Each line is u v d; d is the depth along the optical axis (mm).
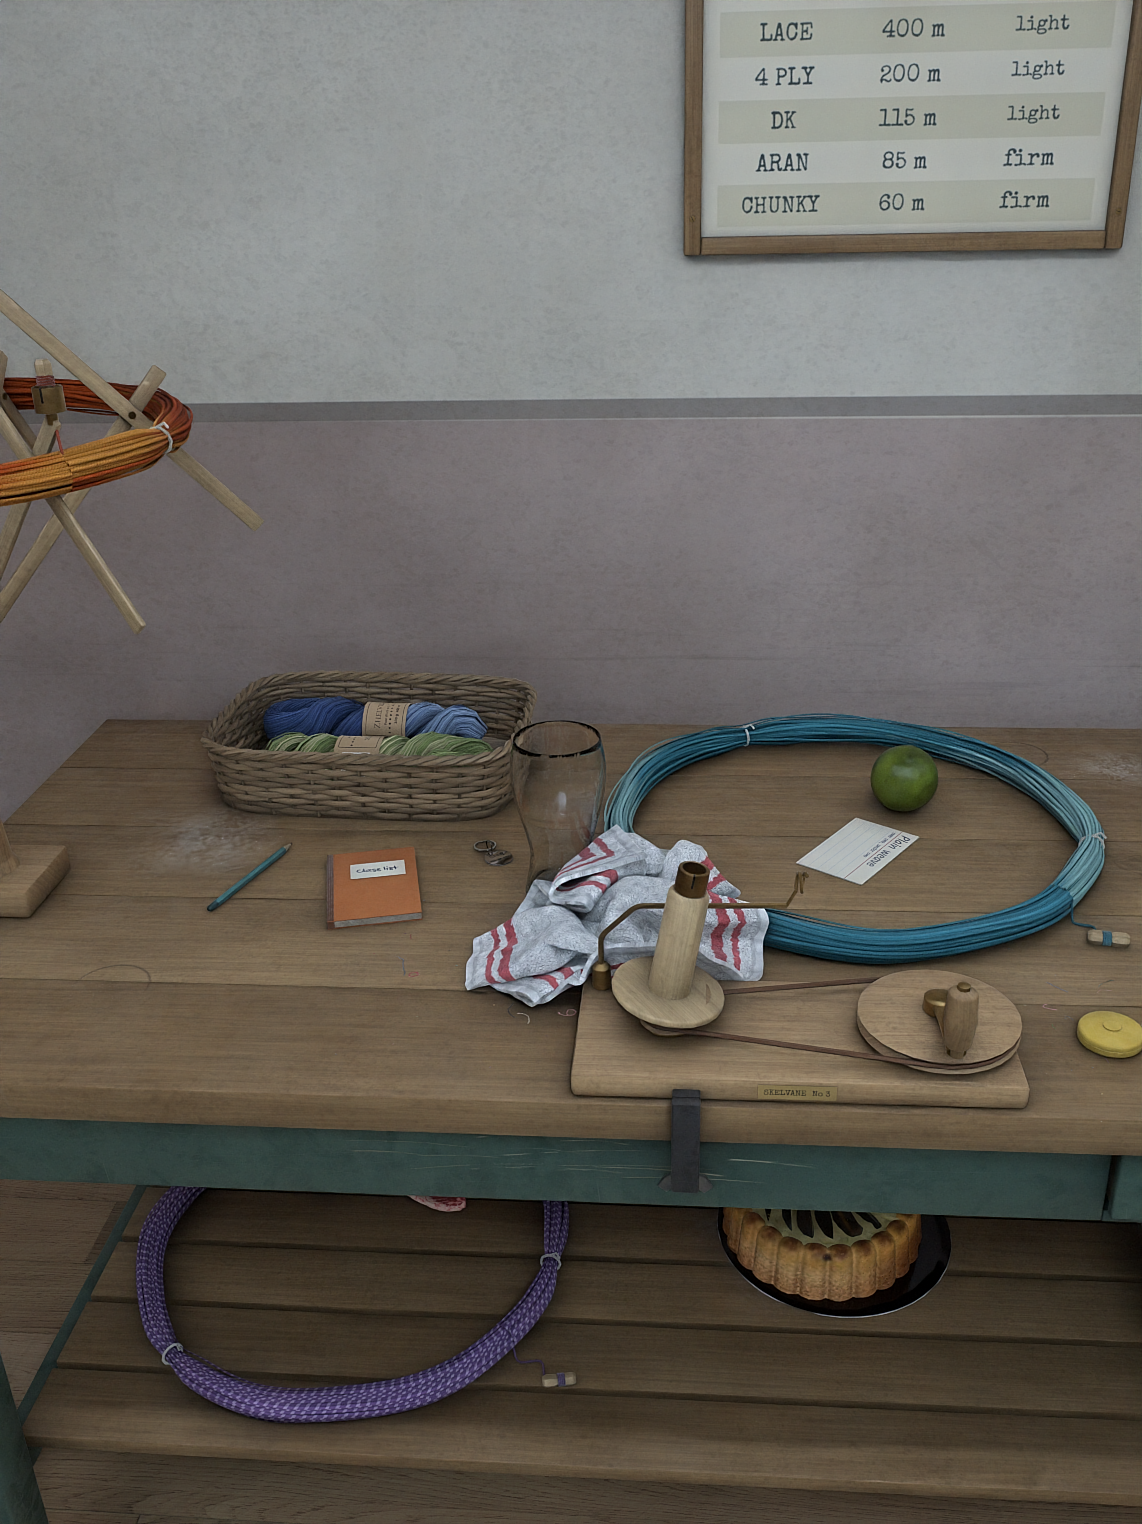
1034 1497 1341
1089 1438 1387
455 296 1653
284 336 1688
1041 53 1490
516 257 1628
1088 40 1482
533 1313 1521
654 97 1544
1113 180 1530
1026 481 1692
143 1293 1558
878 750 1647
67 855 1412
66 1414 1443
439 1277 1606
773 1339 1512
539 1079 1091
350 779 1483
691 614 1798
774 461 1706
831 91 1522
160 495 1787
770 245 1586
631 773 1539
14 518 1128
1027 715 1821
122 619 1865
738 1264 1610
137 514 1800
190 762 1663
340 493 1767
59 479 1053
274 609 1841
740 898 1339
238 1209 1716
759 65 1517
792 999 1144
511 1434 1409
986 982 1199
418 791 1481
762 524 1741
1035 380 1641
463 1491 1604
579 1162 1150
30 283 1685
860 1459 1372
